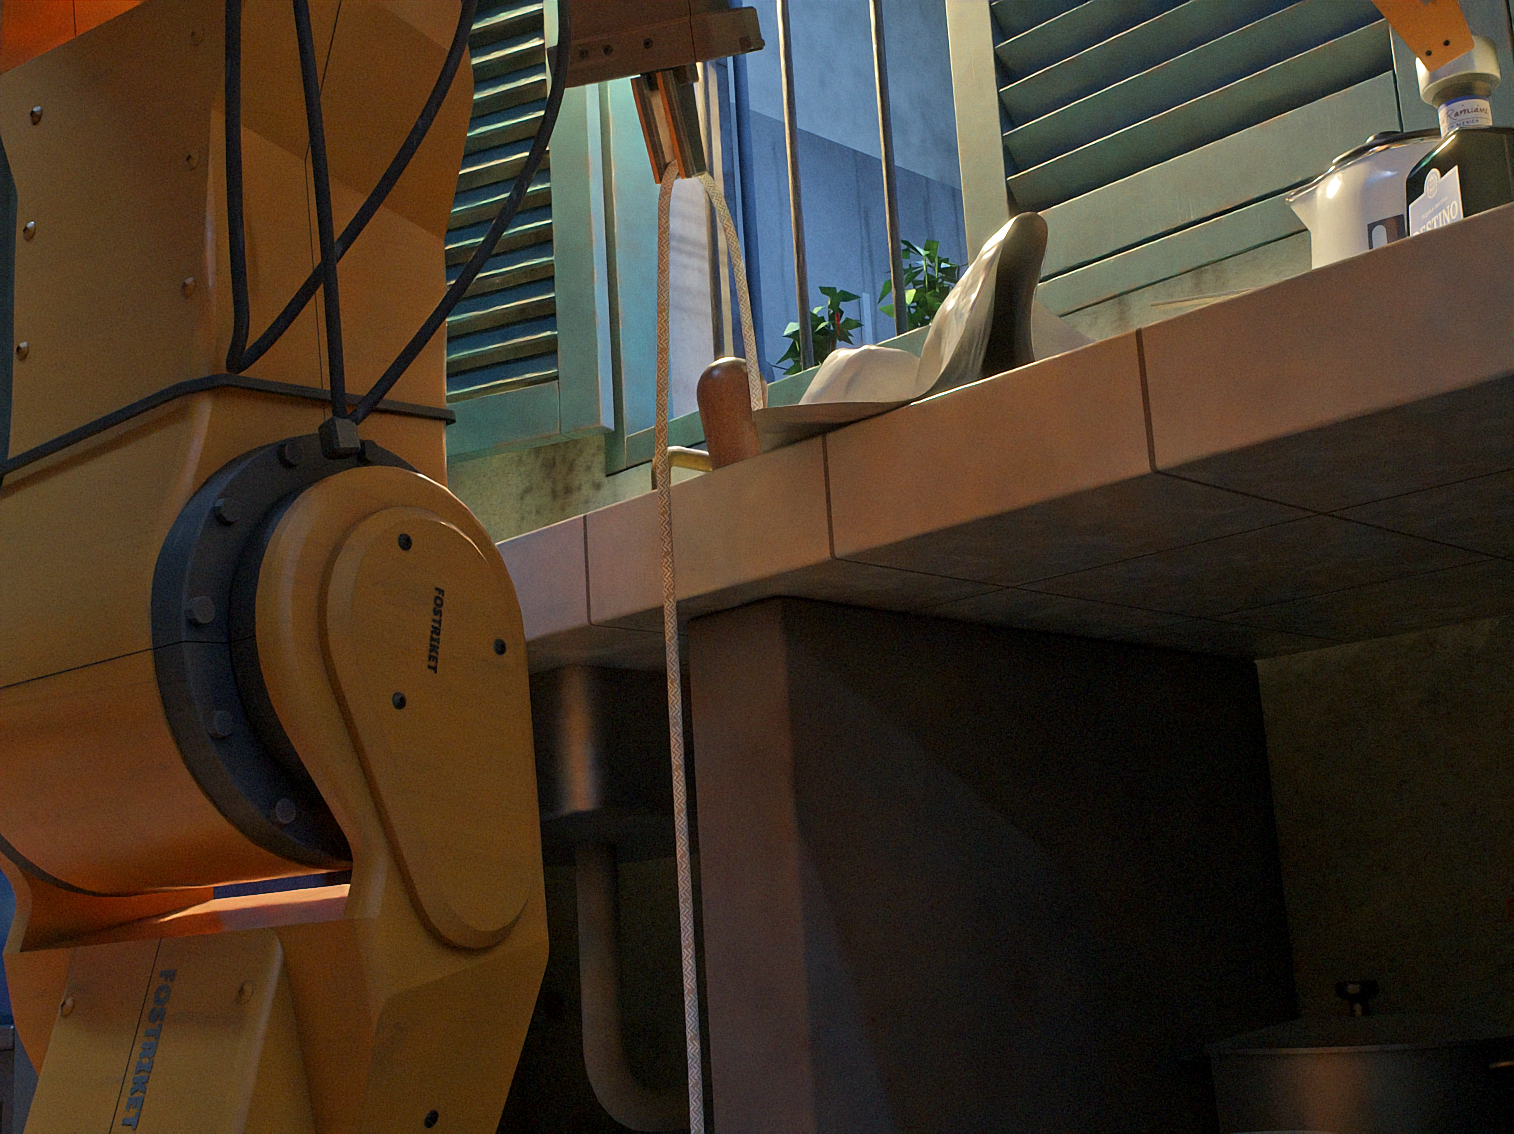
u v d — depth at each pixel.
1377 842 1.363
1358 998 1.169
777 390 1.846
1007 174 1.674
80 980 0.636
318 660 0.572
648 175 2.103
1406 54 1.410
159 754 0.575
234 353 0.596
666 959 1.879
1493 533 1.043
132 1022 0.611
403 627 0.591
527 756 0.642
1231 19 1.540
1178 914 1.305
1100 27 1.631
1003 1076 1.145
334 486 0.591
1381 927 1.354
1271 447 0.839
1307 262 1.451
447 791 0.595
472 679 0.613
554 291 2.031
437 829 0.588
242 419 0.614
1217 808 1.364
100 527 0.603
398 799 0.580
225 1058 0.579
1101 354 0.894
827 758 1.090
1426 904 1.333
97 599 0.588
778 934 1.060
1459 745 1.327
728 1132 1.072
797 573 1.036
